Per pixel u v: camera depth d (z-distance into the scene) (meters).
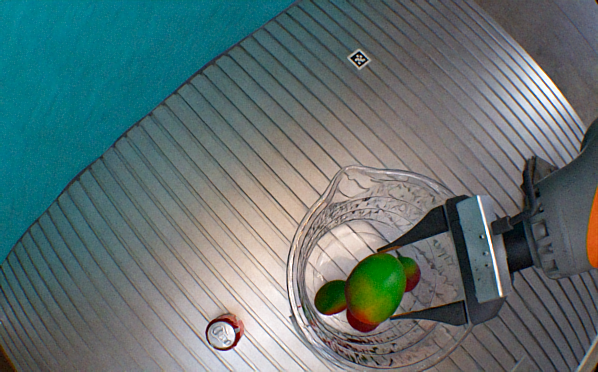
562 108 0.967
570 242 0.278
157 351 0.769
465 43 0.989
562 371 0.783
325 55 0.950
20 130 0.581
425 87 0.955
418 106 0.932
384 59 0.957
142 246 0.821
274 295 0.813
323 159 0.887
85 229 0.821
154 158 0.868
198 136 0.885
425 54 0.978
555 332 0.813
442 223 0.406
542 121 0.949
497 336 0.810
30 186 0.713
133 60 0.704
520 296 0.841
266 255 0.832
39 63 0.505
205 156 0.875
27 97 0.536
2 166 0.588
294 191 0.867
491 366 0.791
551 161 0.934
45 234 0.822
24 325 0.750
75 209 0.830
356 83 0.936
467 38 1.003
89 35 0.560
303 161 0.884
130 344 0.768
